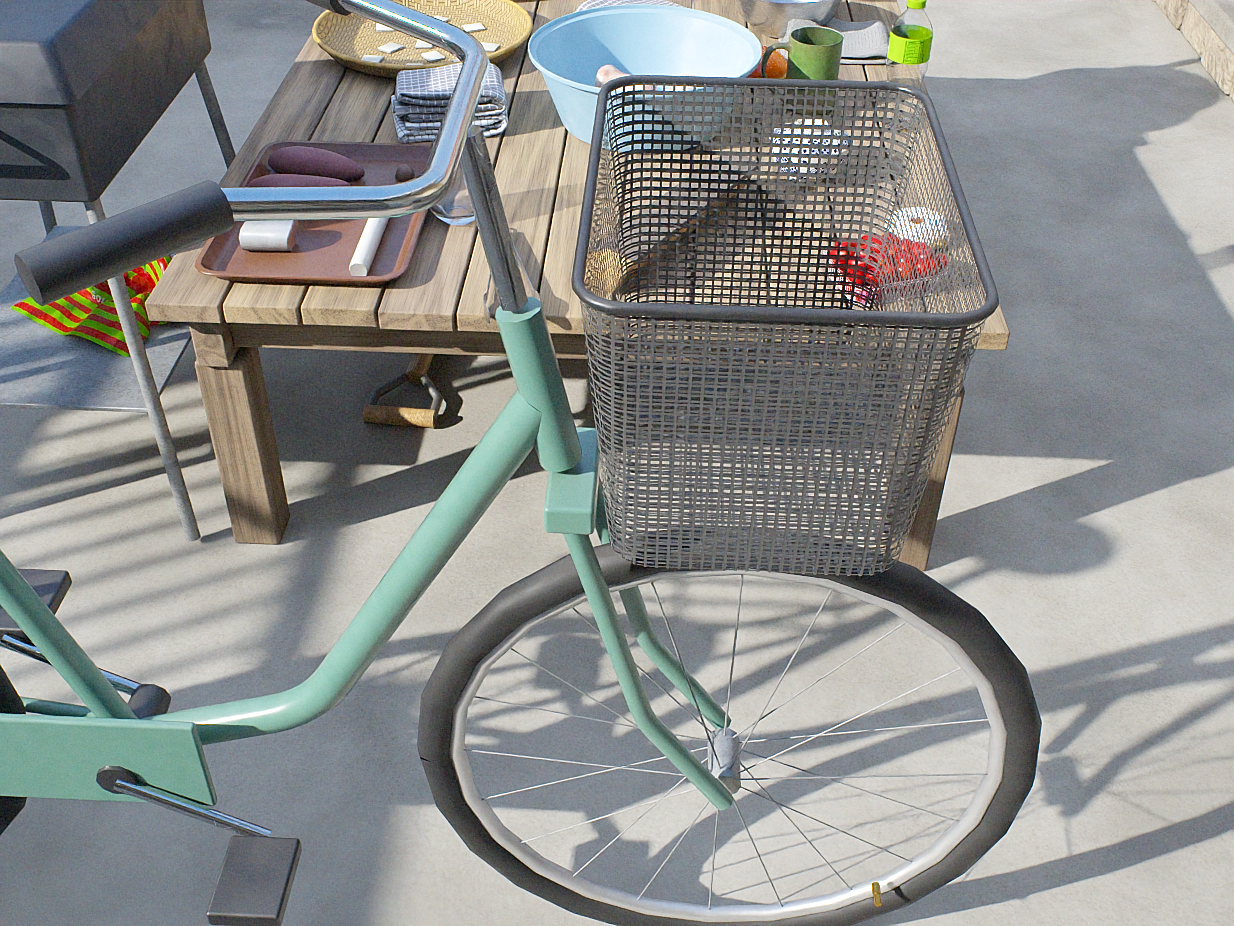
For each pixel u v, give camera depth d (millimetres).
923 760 1676
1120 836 1589
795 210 1087
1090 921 1499
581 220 851
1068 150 3075
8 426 2205
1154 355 2405
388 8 987
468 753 1678
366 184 1922
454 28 975
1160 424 2241
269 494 1918
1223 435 2218
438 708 1237
